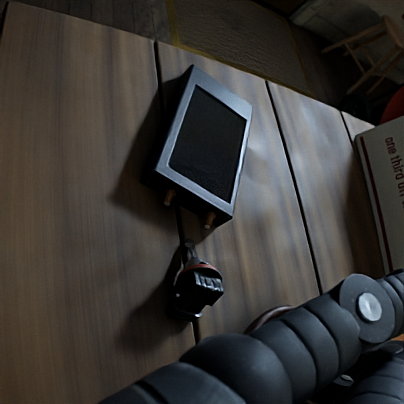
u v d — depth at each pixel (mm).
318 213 432
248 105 398
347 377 133
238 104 389
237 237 350
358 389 81
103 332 251
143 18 1539
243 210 367
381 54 2747
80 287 254
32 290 235
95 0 1425
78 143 295
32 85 289
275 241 375
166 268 297
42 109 287
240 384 62
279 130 455
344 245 439
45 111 288
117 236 284
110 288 266
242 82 446
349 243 446
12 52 289
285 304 352
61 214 266
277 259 368
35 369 216
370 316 82
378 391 77
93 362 239
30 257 242
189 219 328
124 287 272
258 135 423
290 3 2218
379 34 2323
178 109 338
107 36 355
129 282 276
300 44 2263
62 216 266
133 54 365
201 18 1765
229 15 1920
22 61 291
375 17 2377
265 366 66
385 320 84
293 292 364
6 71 280
